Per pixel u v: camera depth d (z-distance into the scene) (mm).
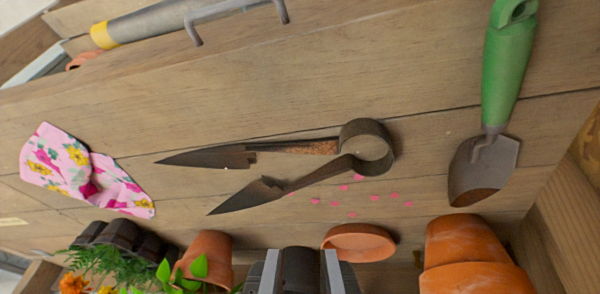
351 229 480
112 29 807
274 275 108
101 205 461
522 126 292
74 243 542
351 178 389
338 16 233
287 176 398
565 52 227
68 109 327
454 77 253
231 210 443
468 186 375
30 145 387
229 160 367
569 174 472
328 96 282
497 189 371
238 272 716
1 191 512
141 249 571
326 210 466
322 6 302
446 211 438
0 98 428
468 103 274
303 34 234
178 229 587
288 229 537
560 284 510
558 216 436
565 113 274
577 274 384
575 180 463
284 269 562
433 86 263
